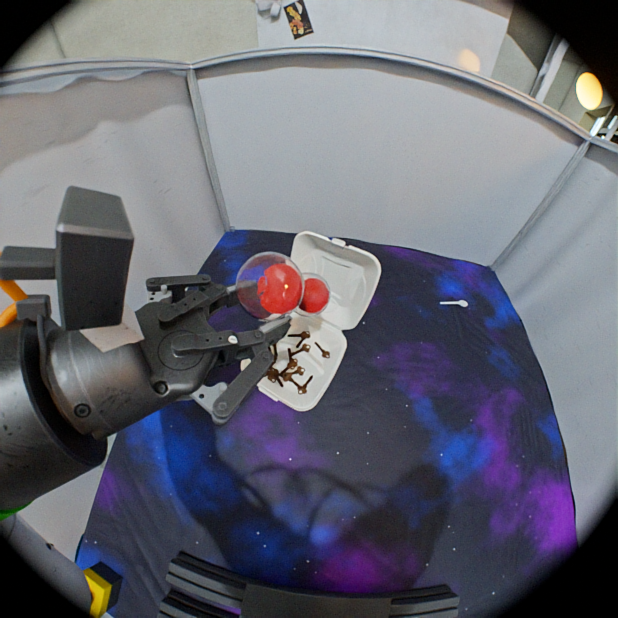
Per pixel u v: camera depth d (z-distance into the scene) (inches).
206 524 9.64
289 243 28.65
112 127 9.16
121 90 8.45
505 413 13.35
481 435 12.61
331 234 29.39
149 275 17.27
